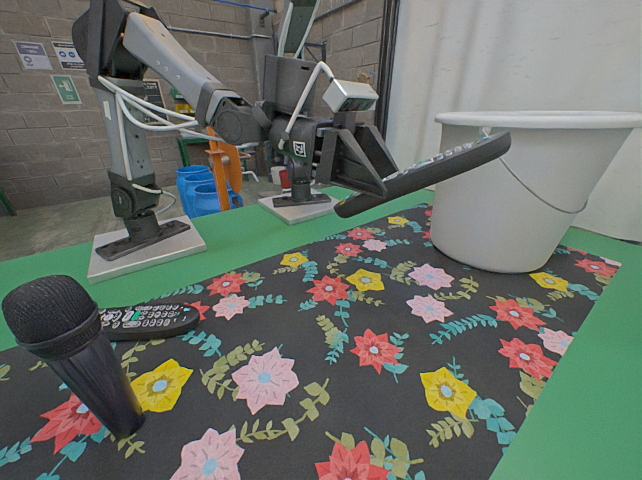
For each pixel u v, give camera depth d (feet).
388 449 0.798
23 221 10.242
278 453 0.794
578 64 1.930
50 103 10.754
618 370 1.029
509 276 1.575
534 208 1.326
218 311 1.352
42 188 11.574
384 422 0.866
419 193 3.097
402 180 0.994
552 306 1.340
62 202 12.142
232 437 0.835
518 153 1.235
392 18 2.849
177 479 0.742
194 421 0.879
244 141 1.277
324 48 11.098
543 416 0.884
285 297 1.441
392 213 2.517
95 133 11.899
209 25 12.799
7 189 10.979
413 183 0.982
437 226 1.789
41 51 10.102
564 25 1.938
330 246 1.950
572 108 2.014
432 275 1.599
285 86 1.118
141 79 1.533
